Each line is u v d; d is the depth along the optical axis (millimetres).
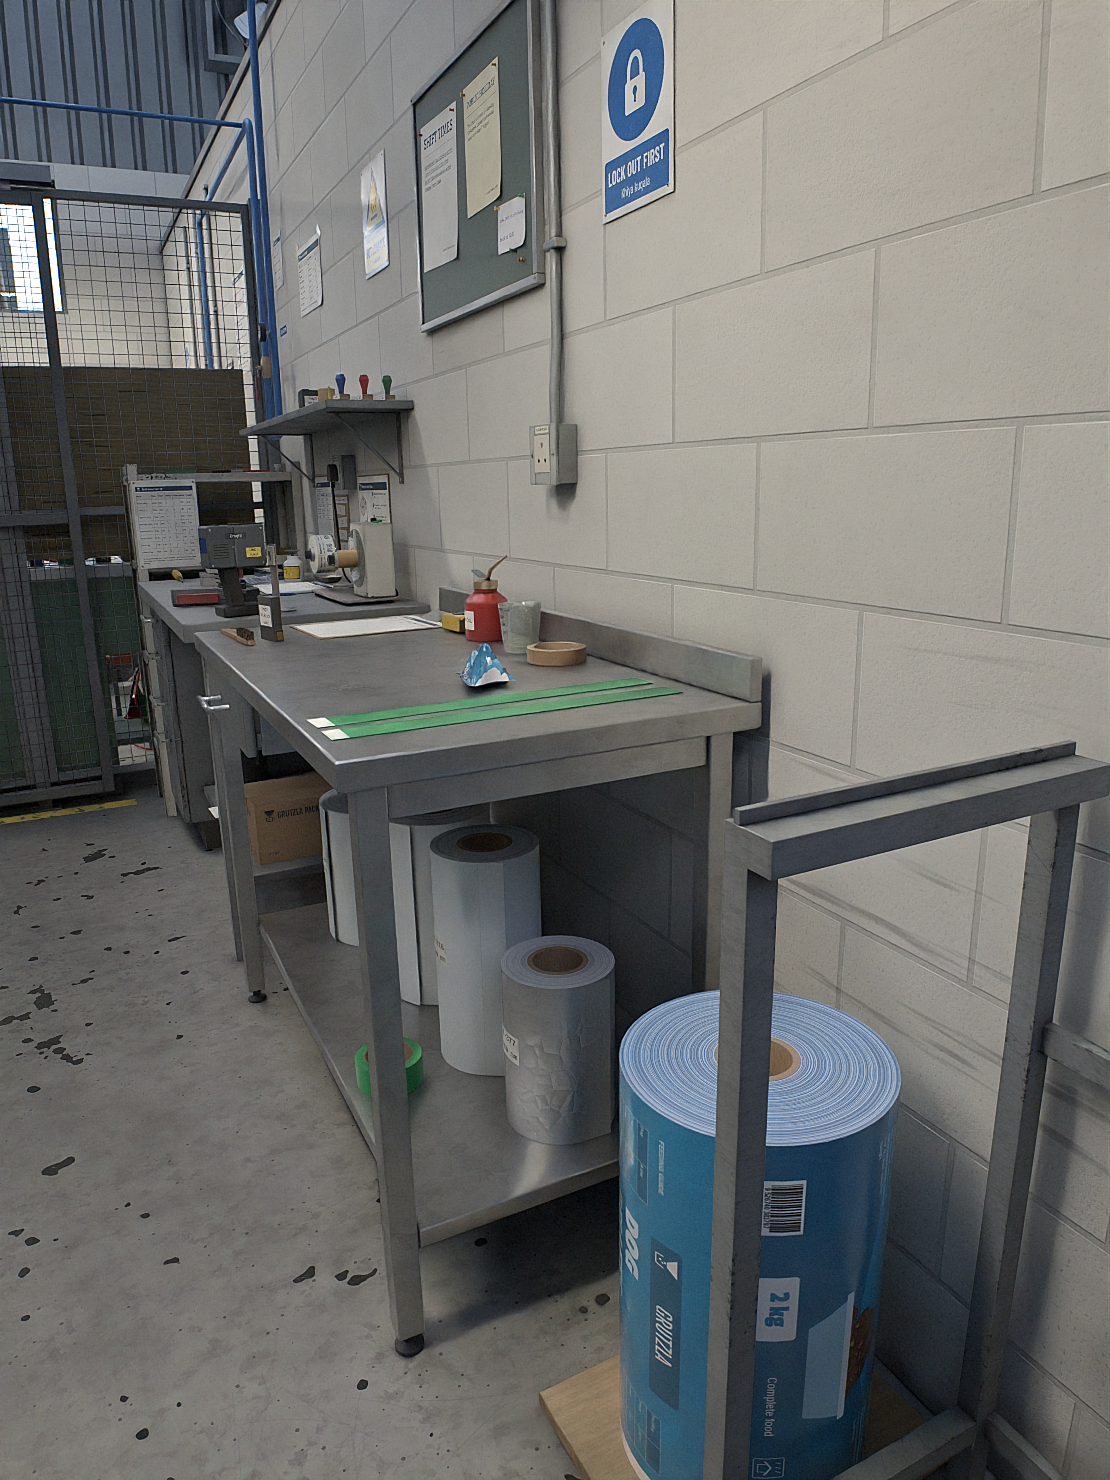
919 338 1020
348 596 2567
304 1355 1317
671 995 1659
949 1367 1169
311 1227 1557
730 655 1332
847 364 1117
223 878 2997
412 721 1235
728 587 1374
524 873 1563
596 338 1600
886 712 1136
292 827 2522
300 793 2560
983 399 961
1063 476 895
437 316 2164
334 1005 1853
